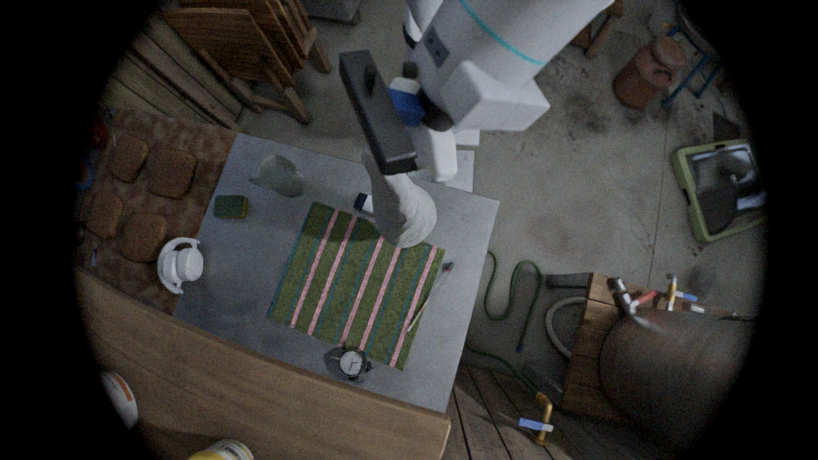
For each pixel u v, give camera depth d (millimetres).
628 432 1051
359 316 844
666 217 1723
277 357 836
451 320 842
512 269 1699
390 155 247
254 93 1905
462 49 216
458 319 842
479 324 1658
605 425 1093
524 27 190
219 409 318
